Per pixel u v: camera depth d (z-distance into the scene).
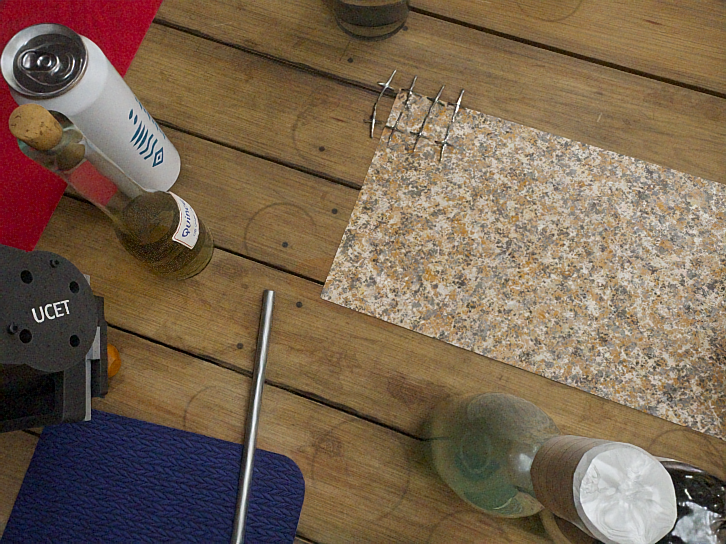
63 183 0.514
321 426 0.458
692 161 0.509
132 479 0.447
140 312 0.484
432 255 0.491
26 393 0.353
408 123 0.523
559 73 0.534
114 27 0.554
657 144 0.514
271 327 0.479
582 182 0.505
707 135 0.515
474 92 0.531
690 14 0.547
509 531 0.436
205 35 0.552
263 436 0.457
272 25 0.553
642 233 0.492
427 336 0.474
